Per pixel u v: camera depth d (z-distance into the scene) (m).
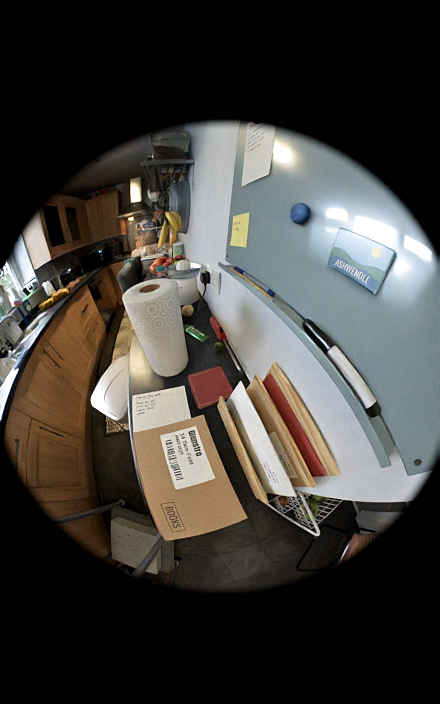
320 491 0.160
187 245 0.808
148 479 0.176
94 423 0.930
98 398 0.568
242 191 0.159
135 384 0.347
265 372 0.308
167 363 0.331
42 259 0.456
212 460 0.218
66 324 0.768
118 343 1.611
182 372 0.389
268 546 0.421
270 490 0.176
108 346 1.565
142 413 0.299
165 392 0.344
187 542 0.441
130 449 0.875
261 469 0.202
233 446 0.271
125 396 0.600
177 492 0.170
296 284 0.158
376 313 0.075
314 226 0.095
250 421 0.228
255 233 0.190
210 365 0.413
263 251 0.192
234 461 0.253
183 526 0.126
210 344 0.468
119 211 1.134
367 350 0.092
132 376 0.362
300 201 0.089
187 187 0.426
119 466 0.756
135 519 0.403
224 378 0.377
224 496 0.174
